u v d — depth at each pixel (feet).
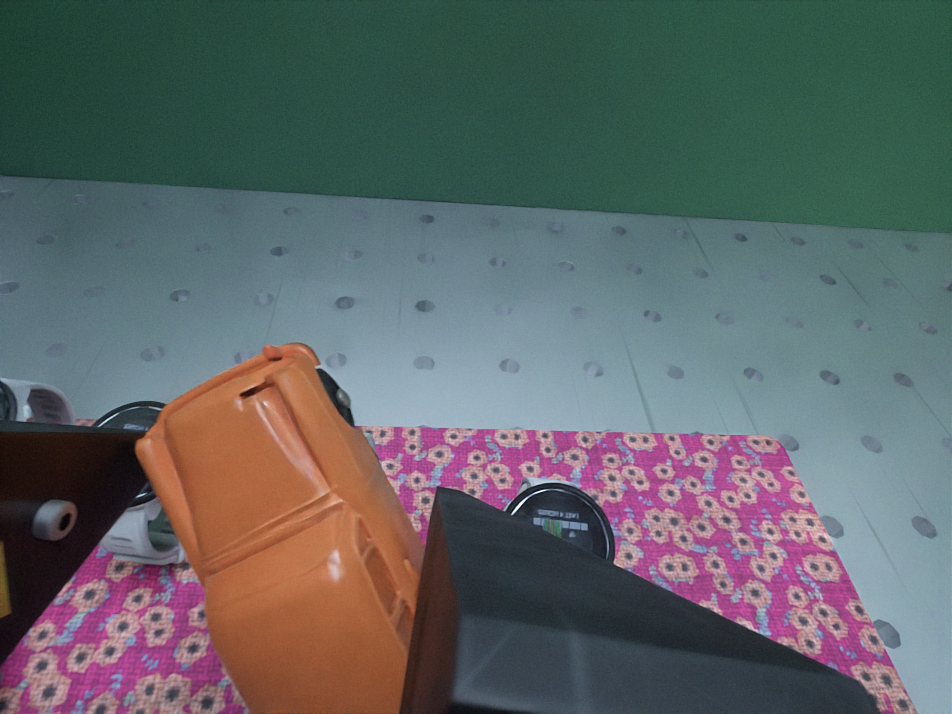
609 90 1.368
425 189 1.535
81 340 1.100
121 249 1.300
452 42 1.279
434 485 0.943
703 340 1.267
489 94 1.364
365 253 1.373
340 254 1.362
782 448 1.066
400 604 0.356
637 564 0.880
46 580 0.305
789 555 0.914
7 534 0.268
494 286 1.331
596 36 1.282
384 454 0.976
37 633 0.737
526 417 1.069
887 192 1.597
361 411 1.044
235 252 1.330
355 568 0.331
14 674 0.703
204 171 1.473
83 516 0.329
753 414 1.127
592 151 1.477
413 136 1.430
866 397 1.190
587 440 1.037
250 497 0.352
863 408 1.167
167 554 0.762
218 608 0.330
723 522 0.945
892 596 0.888
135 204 1.426
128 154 1.433
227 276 1.269
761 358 1.244
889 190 1.592
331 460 0.356
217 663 0.733
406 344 1.173
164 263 1.280
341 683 0.321
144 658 0.729
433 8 1.230
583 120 1.418
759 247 1.555
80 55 1.267
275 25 1.241
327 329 1.182
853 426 1.130
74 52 1.262
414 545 0.399
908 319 1.391
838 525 0.975
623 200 1.583
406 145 1.446
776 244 1.574
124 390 1.027
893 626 0.855
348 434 0.381
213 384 0.399
